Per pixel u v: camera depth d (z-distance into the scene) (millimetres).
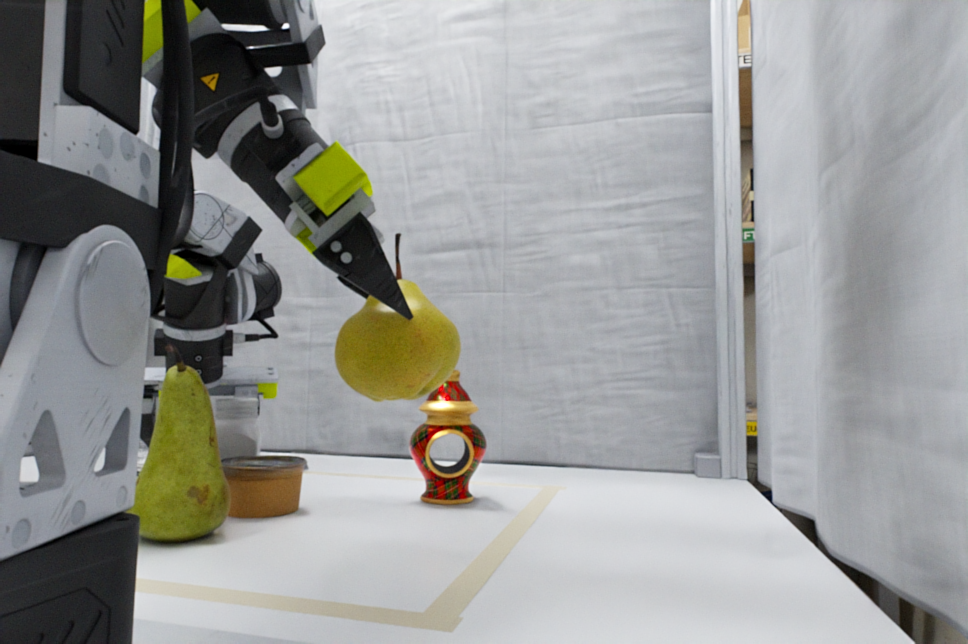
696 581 367
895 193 348
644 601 332
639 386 828
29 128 170
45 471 159
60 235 160
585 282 868
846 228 408
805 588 358
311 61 401
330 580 359
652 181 851
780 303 595
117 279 179
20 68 171
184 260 556
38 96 171
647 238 845
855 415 398
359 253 332
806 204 546
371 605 320
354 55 997
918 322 329
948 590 306
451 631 288
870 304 376
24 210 151
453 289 909
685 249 832
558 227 887
